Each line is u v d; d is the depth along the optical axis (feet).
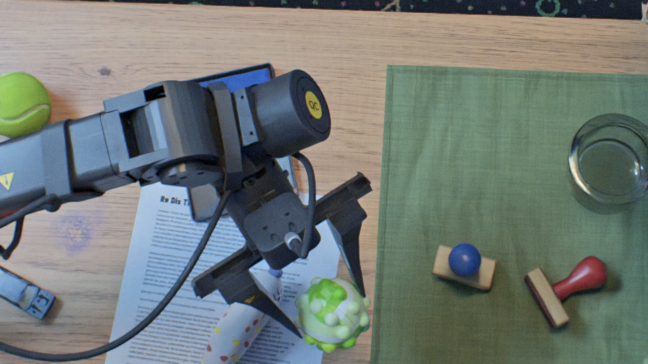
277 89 3.512
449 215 4.509
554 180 4.534
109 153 3.377
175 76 4.645
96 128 3.395
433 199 4.523
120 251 4.495
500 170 4.546
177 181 3.449
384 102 4.614
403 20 4.687
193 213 4.505
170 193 4.540
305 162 3.548
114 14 4.704
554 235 4.488
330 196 3.785
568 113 4.593
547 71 4.631
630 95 4.606
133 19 4.698
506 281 4.451
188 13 4.702
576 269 4.379
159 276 4.470
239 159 3.486
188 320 4.433
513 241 4.485
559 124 4.583
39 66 4.659
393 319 4.425
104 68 4.655
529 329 4.412
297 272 4.468
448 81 4.626
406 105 4.606
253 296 3.700
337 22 4.688
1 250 3.655
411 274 4.461
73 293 4.461
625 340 4.400
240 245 4.493
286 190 3.696
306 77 3.605
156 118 3.371
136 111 3.399
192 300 4.449
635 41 4.659
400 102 4.609
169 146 3.351
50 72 4.653
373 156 4.567
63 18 4.702
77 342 4.421
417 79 4.629
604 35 4.666
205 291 3.730
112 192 4.545
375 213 4.518
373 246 4.490
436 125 4.587
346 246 3.792
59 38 4.684
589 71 4.634
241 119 3.506
